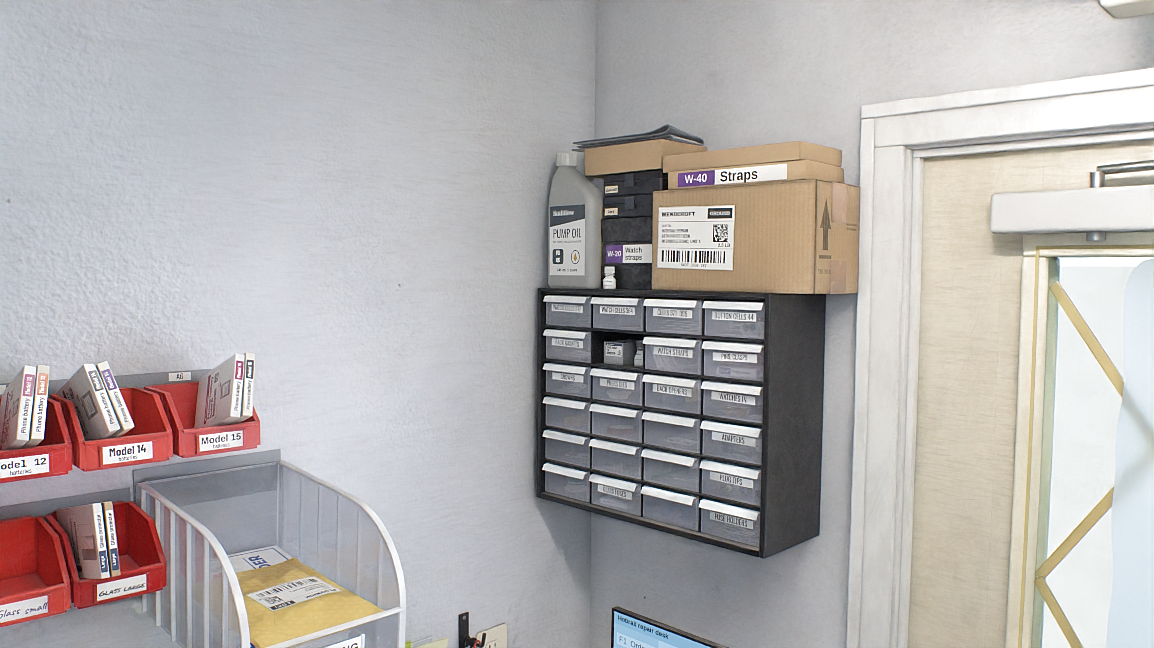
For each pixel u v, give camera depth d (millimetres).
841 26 1356
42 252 1045
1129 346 1113
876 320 1320
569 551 1740
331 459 1347
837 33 1361
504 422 1601
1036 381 1186
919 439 1320
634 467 1529
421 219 1449
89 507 947
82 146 1072
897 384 1302
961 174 1262
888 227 1301
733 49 1500
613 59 1697
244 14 1214
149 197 1134
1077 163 1151
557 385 1658
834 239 1264
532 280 1636
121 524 1114
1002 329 1228
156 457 1025
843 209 1278
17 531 1025
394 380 1425
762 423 1285
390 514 1430
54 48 1043
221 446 1081
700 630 1591
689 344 1378
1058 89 1121
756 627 1504
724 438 1348
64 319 1067
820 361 1384
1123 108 1073
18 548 1028
